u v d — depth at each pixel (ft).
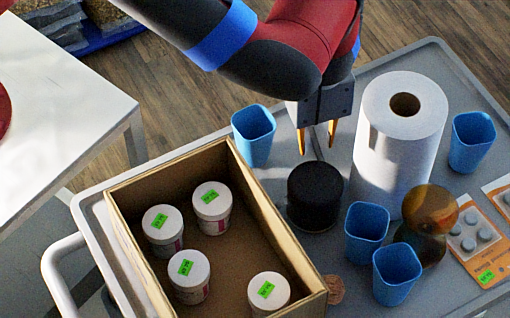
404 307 4.595
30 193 4.830
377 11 9.149
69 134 5.033
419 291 4.642
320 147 5.111
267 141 4.828
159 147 8.270
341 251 4.763
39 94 5.179
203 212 4.588
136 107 5.155
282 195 4.944
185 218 4.851
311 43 3.211
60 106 5.134
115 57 8.827
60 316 6.468
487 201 4.926
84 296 6.599
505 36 8.978
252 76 3.176
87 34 8.779
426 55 5.465
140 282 4.666
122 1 3.070
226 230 4.793
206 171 4.757
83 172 8.126
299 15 3.240
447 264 4.724
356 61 8.806
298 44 3.182
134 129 5.277
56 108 5.127
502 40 8.950
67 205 6.731
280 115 5.224
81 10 8.433
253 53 3.115
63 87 5.206
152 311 4.581
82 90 5.195
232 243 4.772
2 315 6.263
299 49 3.182
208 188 4.663
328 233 4.820
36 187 4.850
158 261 4.715
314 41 3.219
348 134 5.158
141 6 3.058
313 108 3.964
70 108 5.127
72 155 4.959
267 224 4.592
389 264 4.559
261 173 5.018
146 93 8.596
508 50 8.883
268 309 4.308
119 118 5.091
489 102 5.231
